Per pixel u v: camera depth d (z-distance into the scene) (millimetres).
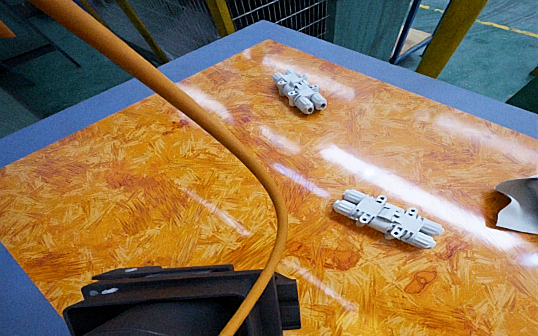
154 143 254
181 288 93
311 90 254
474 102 268
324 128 255
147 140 257
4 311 182
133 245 201
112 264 194
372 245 193
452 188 214
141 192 226
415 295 174
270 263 77
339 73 297
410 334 163
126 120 273
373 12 984
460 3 784
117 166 241
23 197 228
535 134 243
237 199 218
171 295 85
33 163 248
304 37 343
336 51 324
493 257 185
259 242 198
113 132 264
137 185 230
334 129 254
